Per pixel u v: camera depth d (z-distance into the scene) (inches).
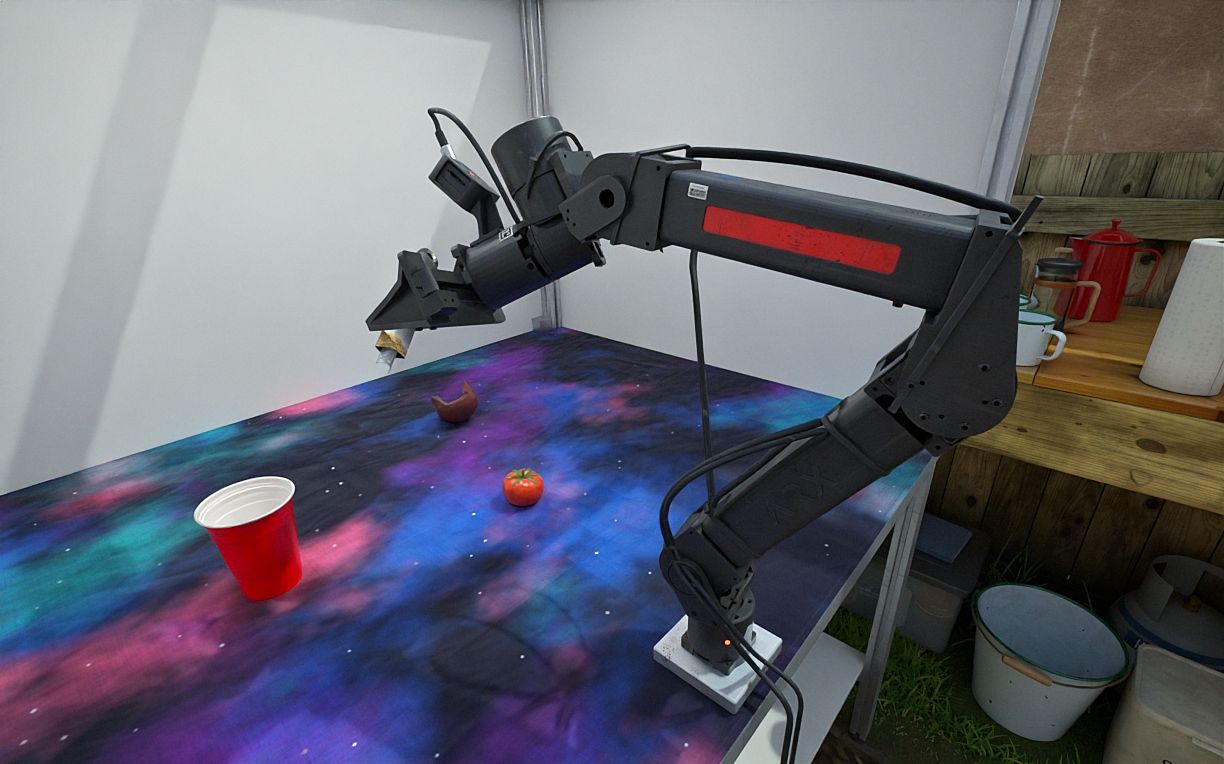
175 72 34.00
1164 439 33.90
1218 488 32.98
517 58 51.31
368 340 47.44
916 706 52.06
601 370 49.56
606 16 46.16
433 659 21.54
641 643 22.01
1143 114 48.91
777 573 25.46
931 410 12.57
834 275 13.27
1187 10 45.48
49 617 23.98
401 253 16.46
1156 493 34.97
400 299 17.91
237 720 19.37
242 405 41.43
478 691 20.21
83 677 21.14
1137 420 34.47
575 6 47.90
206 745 18.57
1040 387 37.29
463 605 24.08
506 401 43.81
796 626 22.62
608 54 47.17
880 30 33.72
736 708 19.05
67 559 27.47
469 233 52.17
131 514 30.87
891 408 13.03
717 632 19.38
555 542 27.83
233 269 38.83
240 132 37.17
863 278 12.95
